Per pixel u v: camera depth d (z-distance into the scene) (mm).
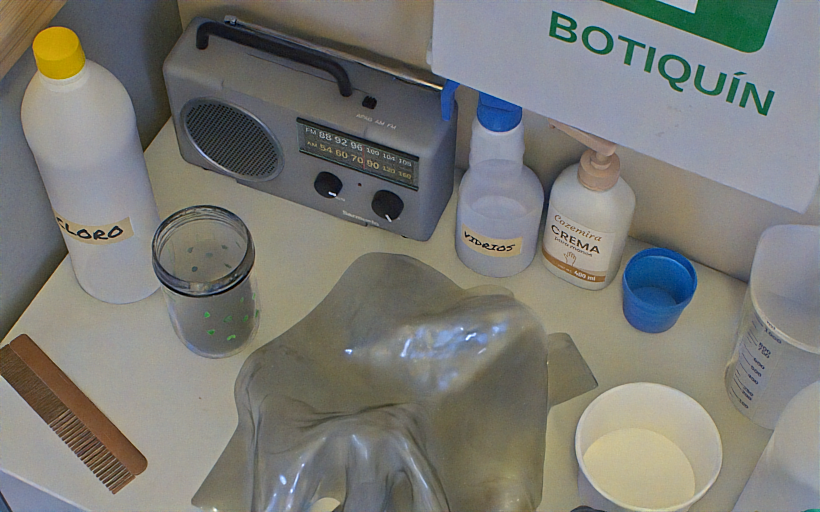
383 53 1172
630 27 859
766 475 932
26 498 1158
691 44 848
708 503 1093
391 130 1101
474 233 1138
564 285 1190
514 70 940
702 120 897
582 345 1161
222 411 1125
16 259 1163
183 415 1123
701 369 1152
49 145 988
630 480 1092
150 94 1263
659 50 864
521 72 938
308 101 1114
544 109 958
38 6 1018
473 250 1161
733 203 1126
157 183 1235
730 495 1097
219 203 1226
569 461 1109
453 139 1146
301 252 1202
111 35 1157
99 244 1089
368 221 1201
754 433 1124
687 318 1176
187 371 1143
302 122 1113
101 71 989
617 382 1144
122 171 1031
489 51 936
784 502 923
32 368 1137
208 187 1234
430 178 1122
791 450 882
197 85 1132
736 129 890
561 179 1104
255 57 1136
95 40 1137
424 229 1182
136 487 1091
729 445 1118
